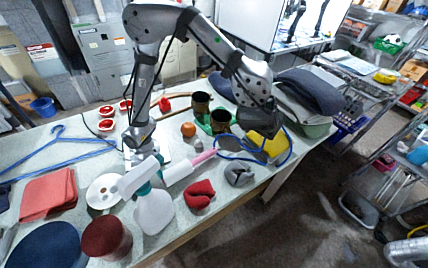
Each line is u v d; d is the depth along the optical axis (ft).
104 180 1.809
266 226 4.370
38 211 1.528
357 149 6.342
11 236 1.404
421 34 7.354
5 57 5.587
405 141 4.235
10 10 4.413
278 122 1.427
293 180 5.317
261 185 4.297
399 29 7.886
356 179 4.957
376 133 7.019
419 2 7.051
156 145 2.116
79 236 1.308
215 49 0.936
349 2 7.162
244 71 0.932
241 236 4.185
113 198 1.705
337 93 2.179
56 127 2.315
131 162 1.998
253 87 0.952
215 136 2.388
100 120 2.473
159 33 0.944
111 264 1.363
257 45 6.658
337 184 5.293
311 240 4.186
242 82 0.961
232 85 1.006
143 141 1.947
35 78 6.427
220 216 3.742
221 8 7.519
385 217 4.428
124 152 2.121
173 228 1.579
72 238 1.293
